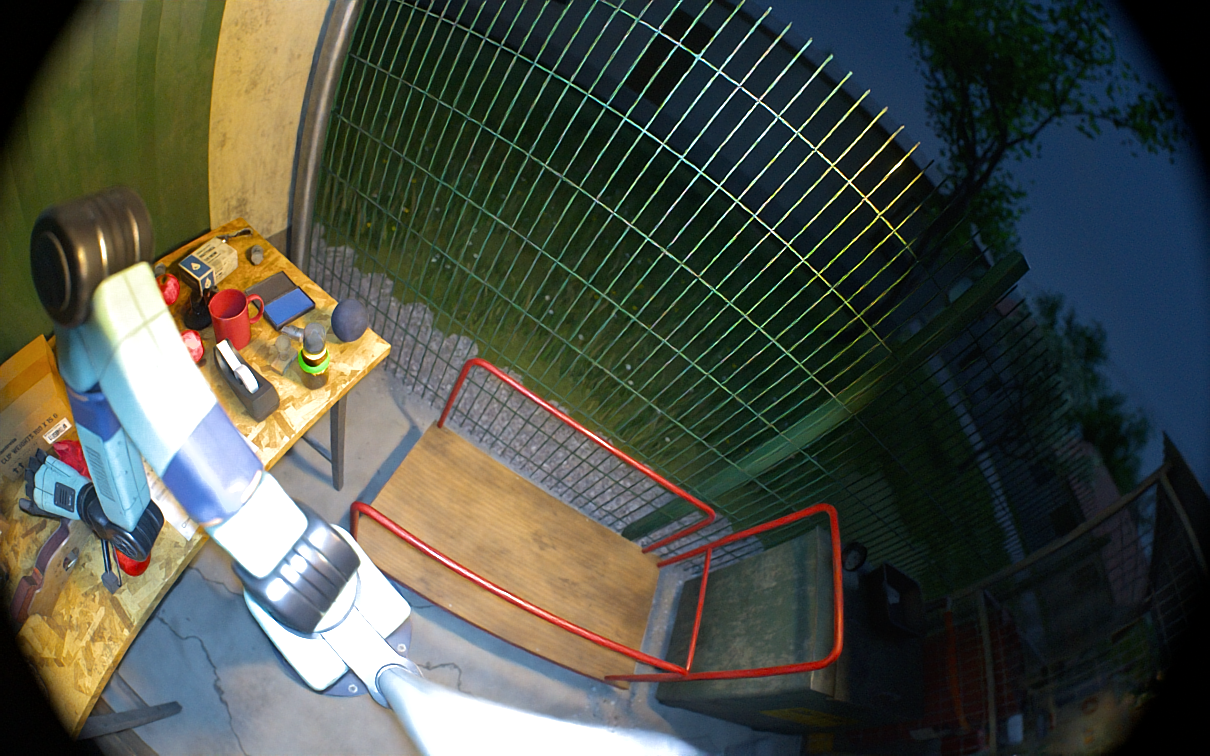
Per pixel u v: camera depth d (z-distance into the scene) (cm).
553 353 217.4
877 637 102.6
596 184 380.3
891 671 95.9
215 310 56.0
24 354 21.7
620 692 129.5
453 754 10.5
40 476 17.8
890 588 123.8
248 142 77.7
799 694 83.8
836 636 74.4
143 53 27.5
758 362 326.7
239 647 73.9
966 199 343.8
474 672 110.9
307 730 70.6
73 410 17.1
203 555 82.1
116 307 16.3
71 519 22.8
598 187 403.1
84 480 24.3
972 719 86.3
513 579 121.7
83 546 25.1
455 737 11.6
